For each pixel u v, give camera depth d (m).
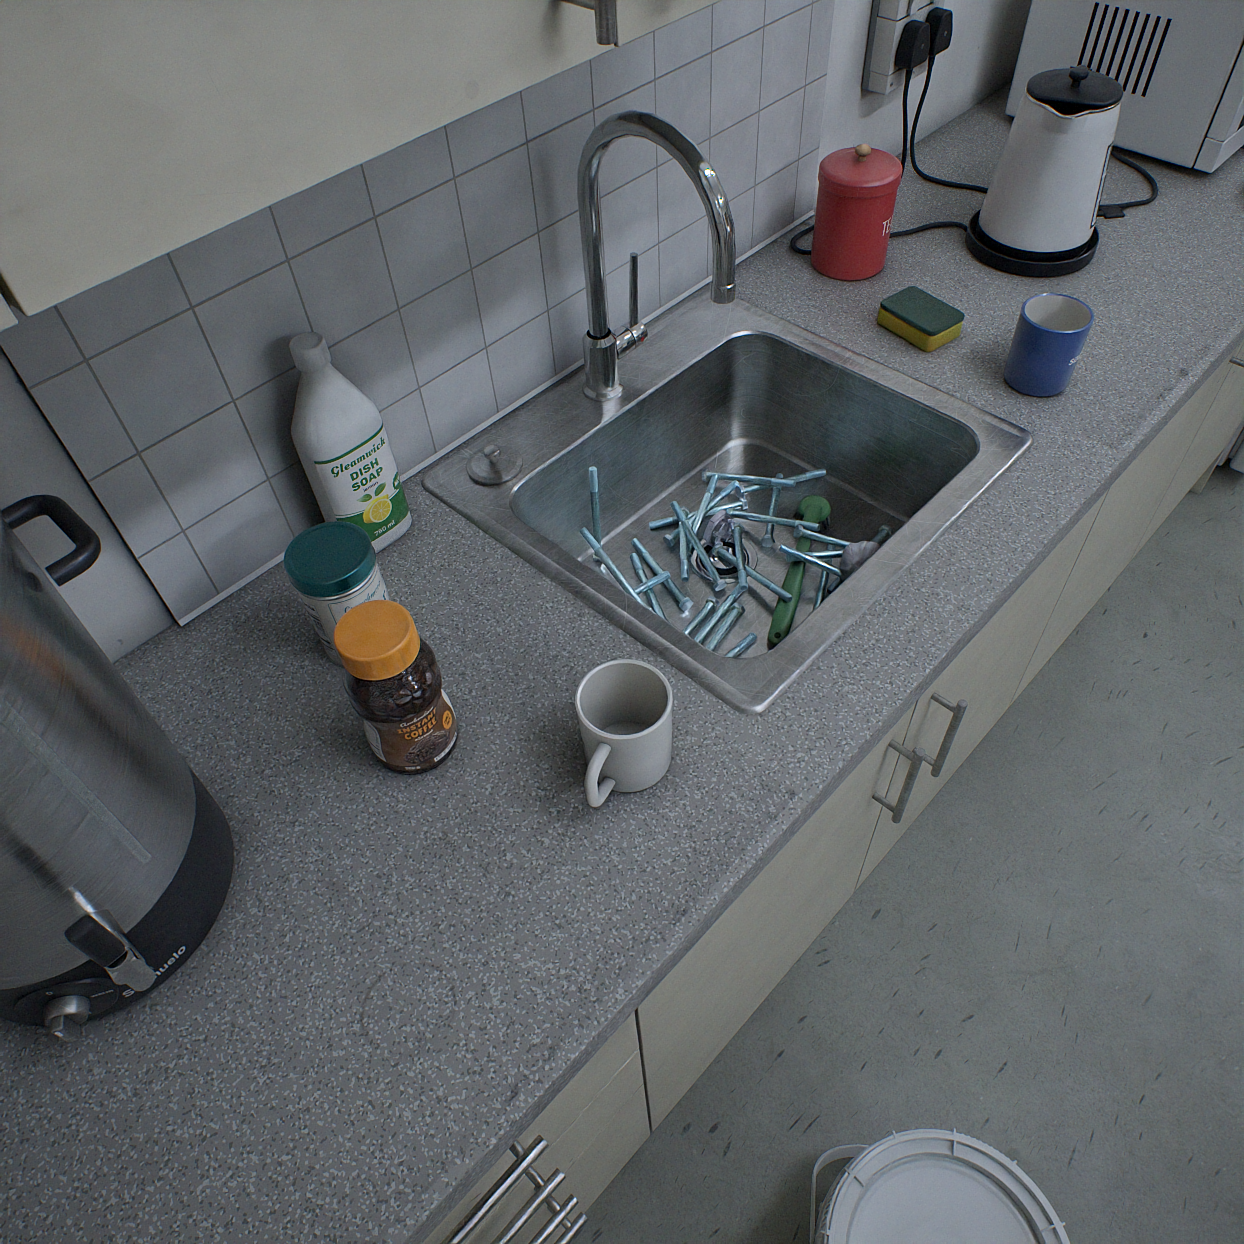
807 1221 1.409
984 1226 1.192
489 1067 0.709
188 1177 0.671
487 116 0.952
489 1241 0.987
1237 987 1.588
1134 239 1.385
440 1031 0.727
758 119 1.262
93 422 0.821
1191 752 1.874
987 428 1.133
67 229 0.436
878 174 1.248
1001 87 1.732
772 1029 1.585
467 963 0.759
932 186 1.512
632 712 0.879
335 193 0.875
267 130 0.480
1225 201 1.441
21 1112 0.704
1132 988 1.596
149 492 0.895
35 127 0.407
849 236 1.300
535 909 0.785
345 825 0.843
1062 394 1.170
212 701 0.937
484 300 1.076
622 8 0.602
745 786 0.848
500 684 0.932
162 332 0.825
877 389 1.202
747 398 1.354
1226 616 2.082
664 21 0.633
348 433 0.934
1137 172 1.510
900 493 1.268
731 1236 1.402
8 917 0.602
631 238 1.202
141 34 0.417
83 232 0.442
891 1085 1.521
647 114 0.896
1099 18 1.449
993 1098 1.501
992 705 1.615
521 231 1.063
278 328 0.905
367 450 0.962
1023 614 1.372
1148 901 1.689
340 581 0.857
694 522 1.267
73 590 0.901
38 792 0.568
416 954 0.766
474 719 0.908
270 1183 0.667
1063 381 1.153
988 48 1.625
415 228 0.959
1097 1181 1.422
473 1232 0.920
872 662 0.927
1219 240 1.373
